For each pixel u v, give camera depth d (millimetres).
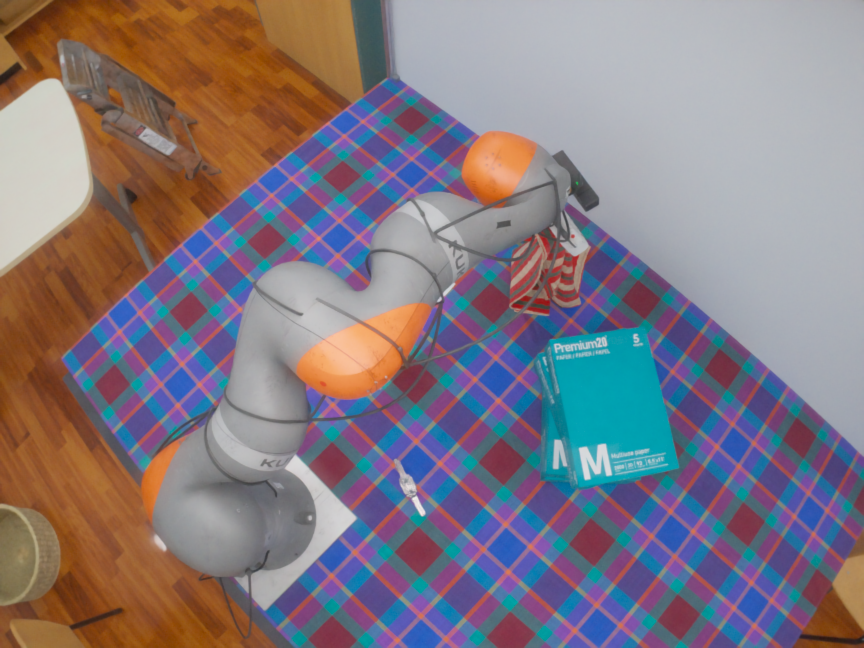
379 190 1527
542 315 1402
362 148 1578
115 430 1282
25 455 1991
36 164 1580
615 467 1035
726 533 1210
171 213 2393
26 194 1538
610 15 958
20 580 1801
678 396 1330
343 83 2520
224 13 2871
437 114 1625
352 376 670
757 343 1324
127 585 1834
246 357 728
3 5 2587
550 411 1195
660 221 1290
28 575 1811
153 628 1782
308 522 1198
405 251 732
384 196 1520
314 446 1281
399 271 722
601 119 1188
